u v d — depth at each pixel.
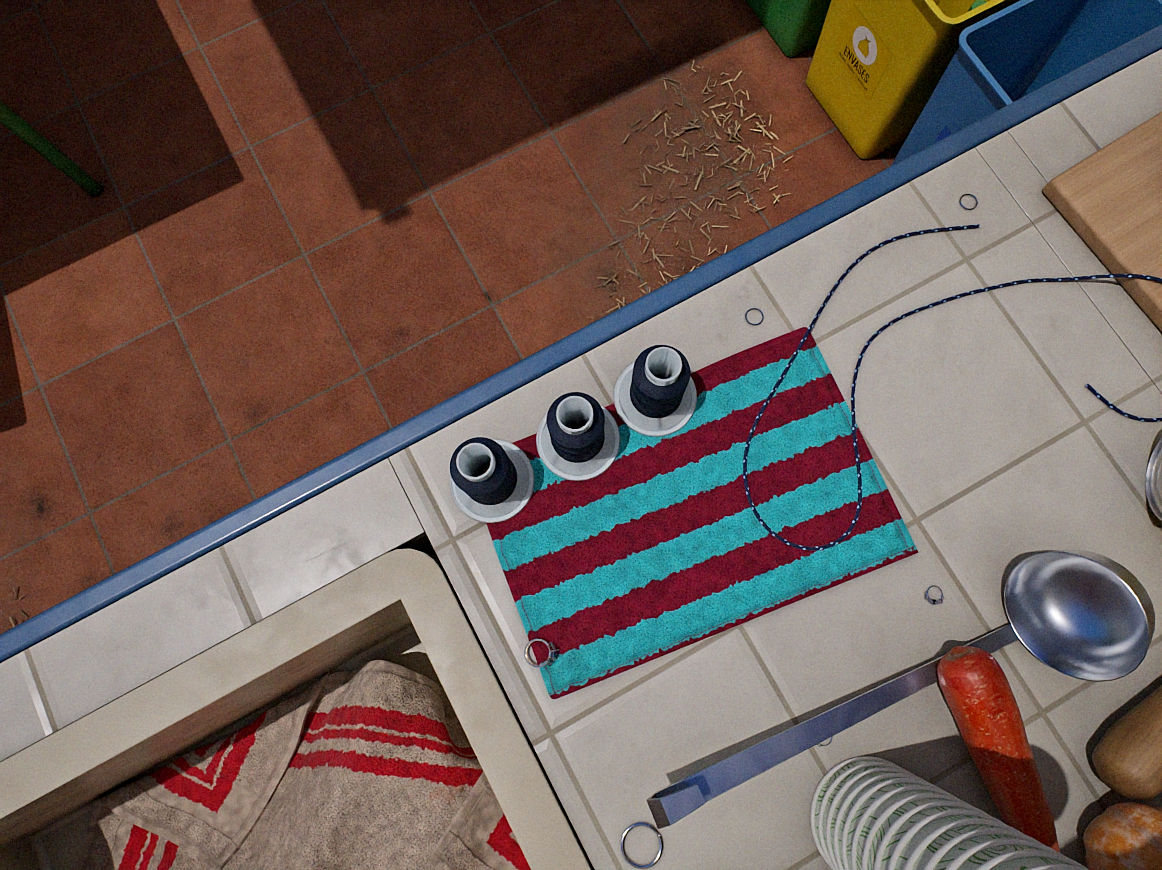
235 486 1.456
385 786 0.602
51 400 1.501
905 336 0.559
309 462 1.464
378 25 1.691
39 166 1.623
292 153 1.620
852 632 0.511
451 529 0.531
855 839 0.406
